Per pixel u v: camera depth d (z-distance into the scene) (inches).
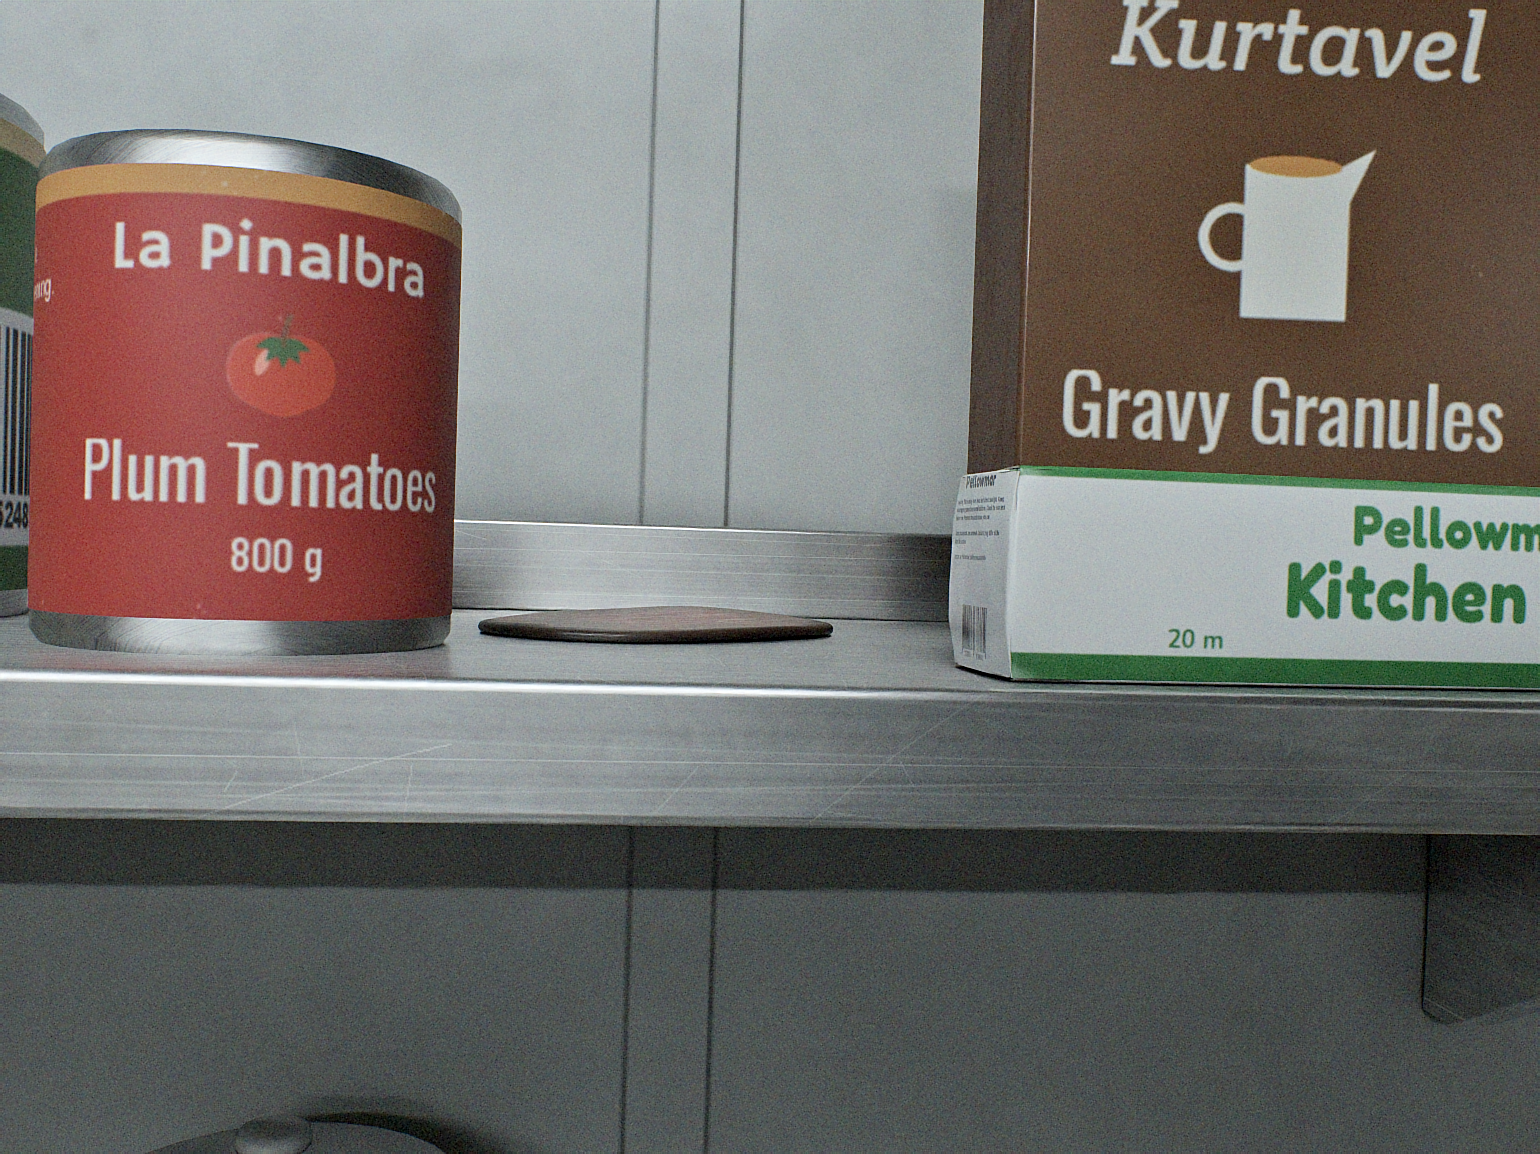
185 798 11.18
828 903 23.10
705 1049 22.95
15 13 21.37
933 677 12.74
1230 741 12.09
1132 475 12.53
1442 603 13.00
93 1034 21.92
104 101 21.55
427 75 22.05
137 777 11.13
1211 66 16.61
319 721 11.27
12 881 21.72
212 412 12.40
